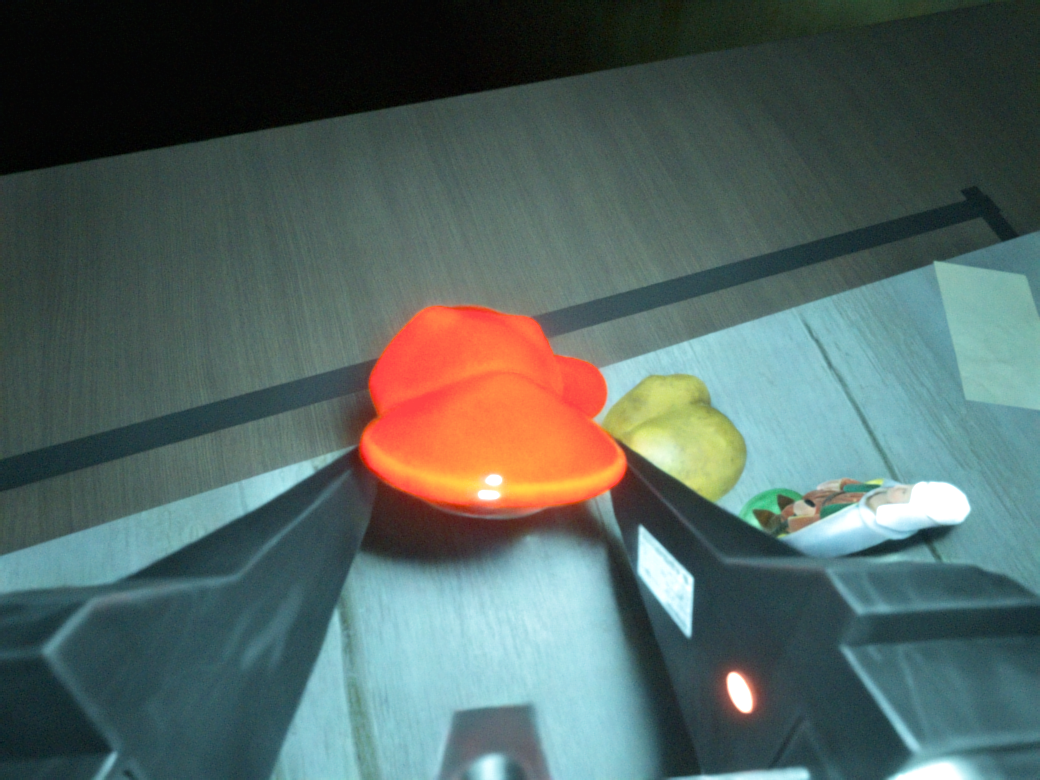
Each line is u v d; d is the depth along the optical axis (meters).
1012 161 0.400
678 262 0.331
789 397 0.297
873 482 0.208
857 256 0.347
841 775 0.051
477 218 0.331
